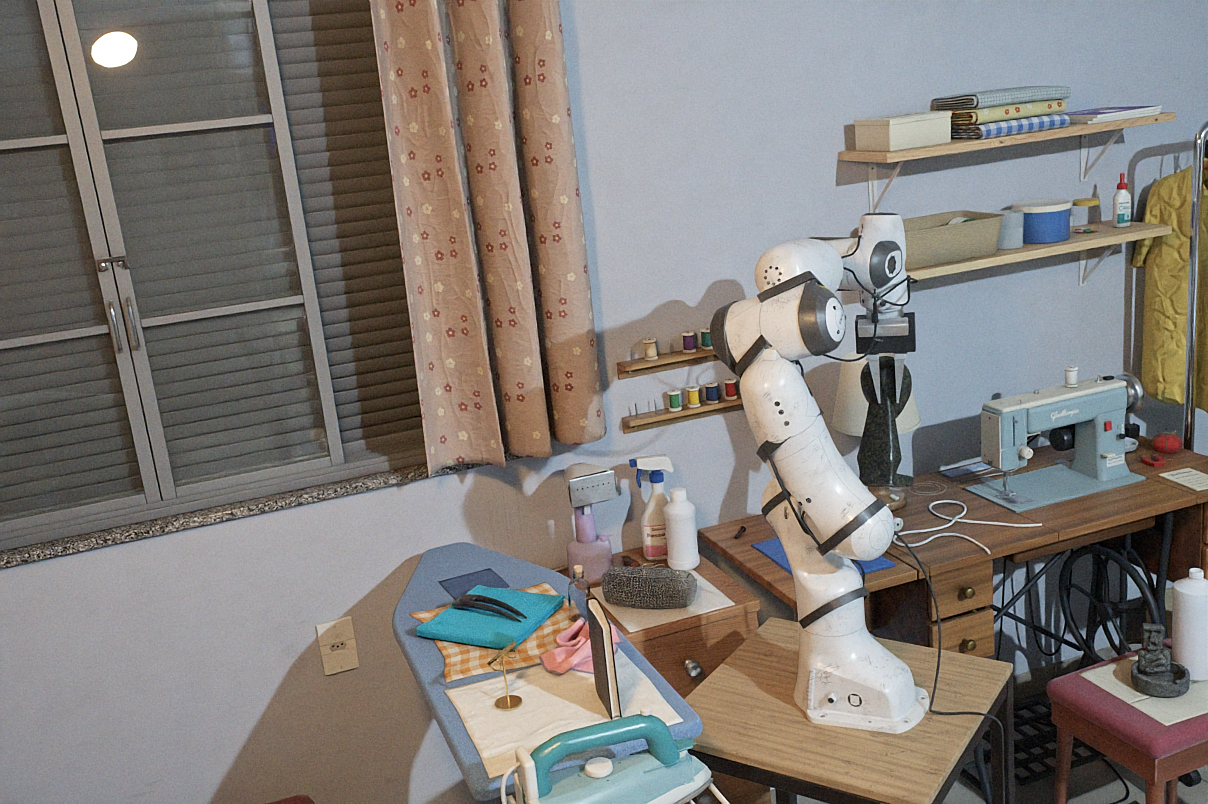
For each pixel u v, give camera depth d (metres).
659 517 2.693
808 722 1.977
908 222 2.869
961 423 3.081
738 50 2.641
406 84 2.335
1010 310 3.059
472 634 2.096
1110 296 3.165
